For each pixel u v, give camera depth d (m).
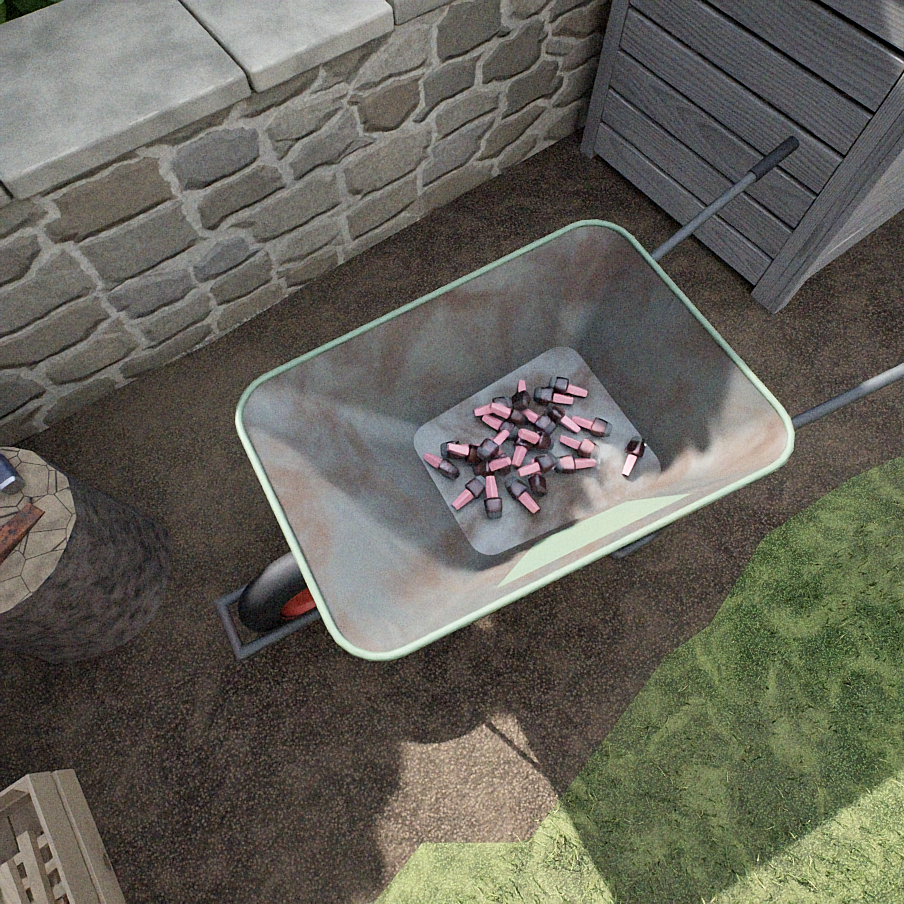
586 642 1.536
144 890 1.327
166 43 1.378
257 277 1.841
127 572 1.433
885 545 1.640
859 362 1.874
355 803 1.393
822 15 1.377
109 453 1.744
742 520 1.668
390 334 1.245
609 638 1.540
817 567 1.615
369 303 1.961
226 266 1.737
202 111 1.348
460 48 1.679
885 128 1.399
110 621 1.434
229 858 1.350
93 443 1.757
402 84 1.648
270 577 1.238
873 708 1.477
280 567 1.240
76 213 1.367
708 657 1.522
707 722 1.462
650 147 1.975
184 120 1.338
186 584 1.593
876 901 1.323
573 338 1.488
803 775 1.410
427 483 1.340
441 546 1.241
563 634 1.544
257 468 1.074
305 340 1.902
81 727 1.456
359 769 1.420
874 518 1.670
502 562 1.217
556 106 2.111
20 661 1.516
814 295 1.977
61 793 1.336
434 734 1.450
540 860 1.349
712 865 1.347
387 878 1.336
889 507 1.670
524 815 1.384
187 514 1.671
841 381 1.846
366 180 1.822
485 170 2.129
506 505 1.336
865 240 2.070
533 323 1.426
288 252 1.843
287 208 1.718
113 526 1.382
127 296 1.609
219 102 1.356
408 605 1.082
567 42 1.916
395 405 1.346
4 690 1.489
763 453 1.160
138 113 1.286
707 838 1.365
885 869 1.346
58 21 1.407
